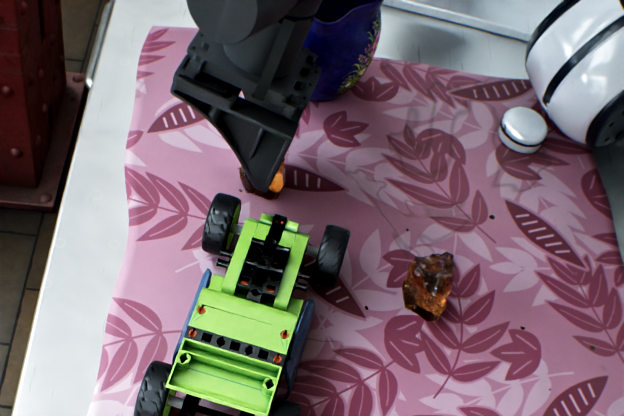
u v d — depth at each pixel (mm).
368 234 777
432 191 806
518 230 794
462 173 820
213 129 819
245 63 680
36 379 689
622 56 740
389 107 851
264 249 687
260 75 685
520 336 742
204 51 692
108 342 707
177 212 771
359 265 761
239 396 624
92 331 712
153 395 638
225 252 698
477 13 914
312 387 703
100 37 1000
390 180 808
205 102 692
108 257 745
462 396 711
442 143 835
